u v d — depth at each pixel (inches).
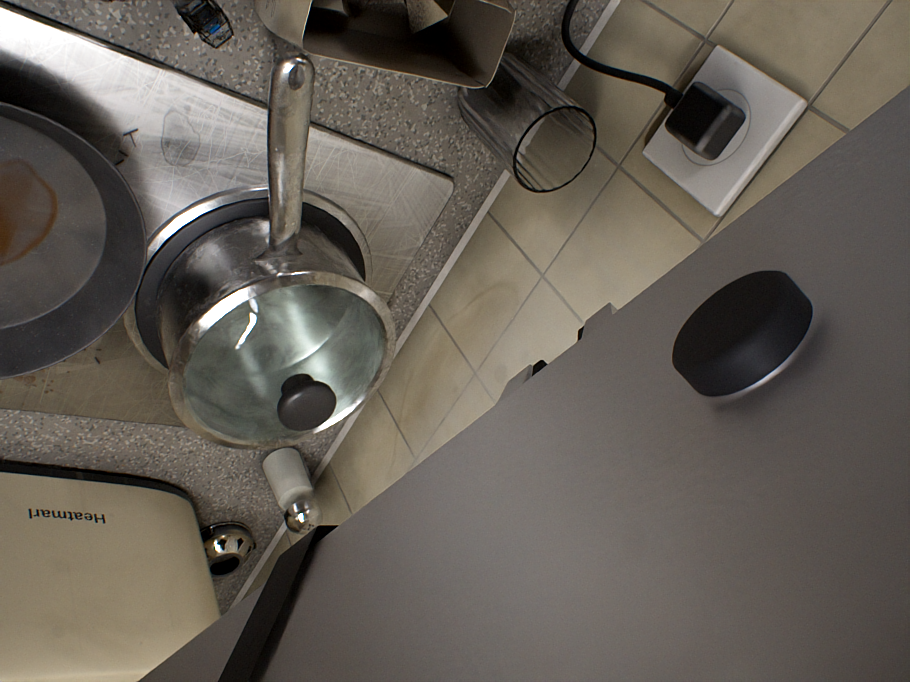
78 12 18.85
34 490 25.53
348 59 19.38
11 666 21.17
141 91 20.34
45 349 22.30
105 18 19.17
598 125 24.66
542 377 2.04
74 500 26.15
